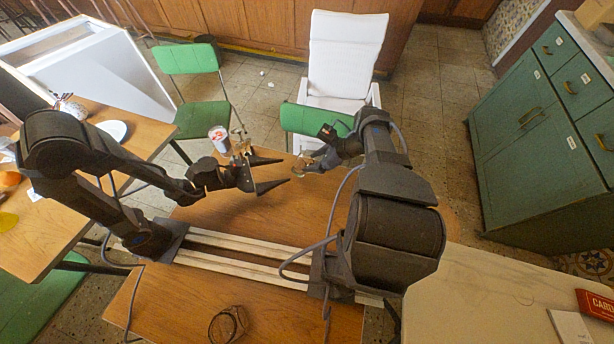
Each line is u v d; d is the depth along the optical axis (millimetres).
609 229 938
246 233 659
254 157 650
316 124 915
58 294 826
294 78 2346
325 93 1583
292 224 674
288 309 549
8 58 1218
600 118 870
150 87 1549
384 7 1760
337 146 519
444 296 566
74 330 1118
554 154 1022
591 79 943
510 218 1160
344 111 1504
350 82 1493
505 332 522
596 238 1016
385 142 302
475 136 1675
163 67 1248
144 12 2546
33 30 2861
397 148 1786
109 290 1220
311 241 644
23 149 263
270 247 596
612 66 882
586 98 944
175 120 1363
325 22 1280
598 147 849
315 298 562
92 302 1188
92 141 305
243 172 601
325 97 1617
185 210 703
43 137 259
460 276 592
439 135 1863
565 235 1074
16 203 721
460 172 1648
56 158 274
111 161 319
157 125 923
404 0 1681
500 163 1346
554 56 1165
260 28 2251
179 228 622
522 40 2094
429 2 2816
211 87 2269
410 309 551
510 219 1158
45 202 723
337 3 1843
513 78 1440
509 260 614
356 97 1587
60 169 285
